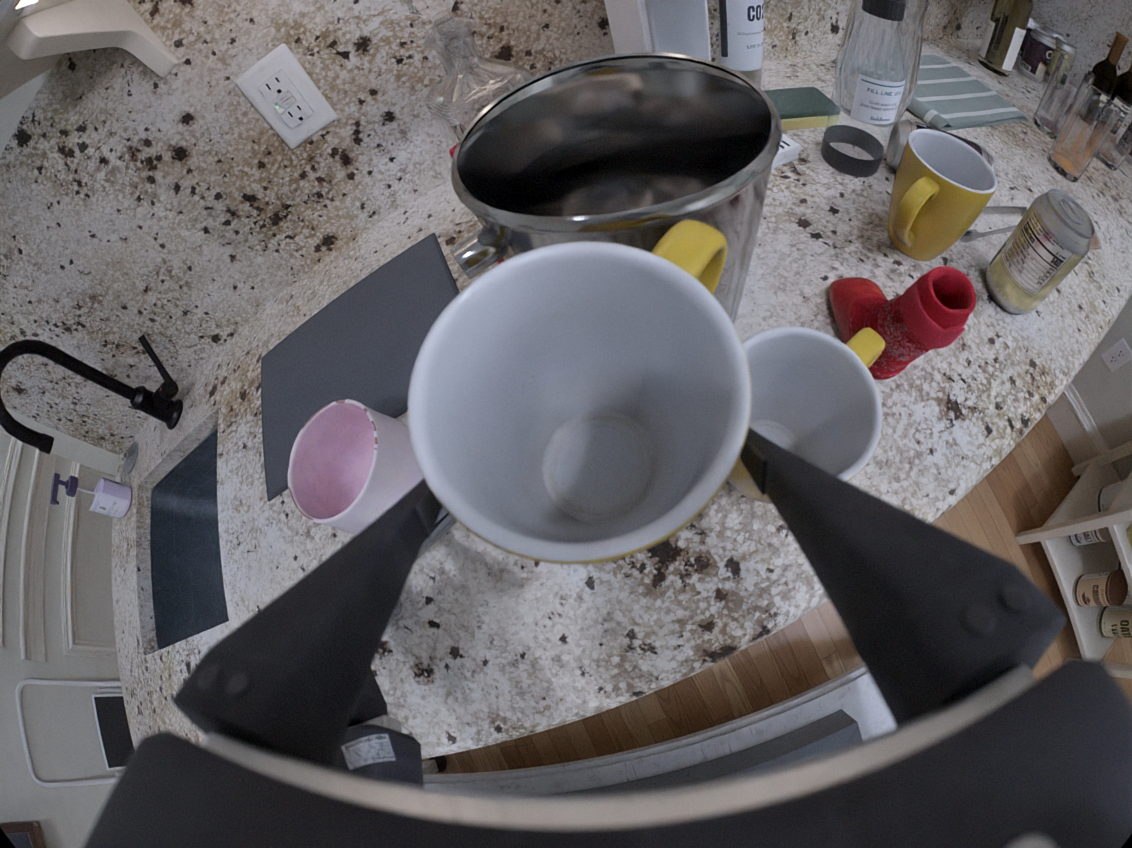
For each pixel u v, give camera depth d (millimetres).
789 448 269
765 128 177
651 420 185
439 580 304
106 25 103
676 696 957
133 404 427
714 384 113
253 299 502
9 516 667
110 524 1205
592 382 184
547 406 186
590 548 85
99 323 361
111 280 334
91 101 167
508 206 275
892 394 265
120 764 623
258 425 428
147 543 465
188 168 305
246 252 438
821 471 74
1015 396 229
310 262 507
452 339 116
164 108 234
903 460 247
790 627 948
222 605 560
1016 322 246
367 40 301
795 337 199
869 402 177
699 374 125
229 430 445
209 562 579
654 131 269
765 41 439
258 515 378
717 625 245
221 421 458
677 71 214
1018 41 276
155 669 344
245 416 443
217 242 402
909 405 258
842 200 340
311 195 427
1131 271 198
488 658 272
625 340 152
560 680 255
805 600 235
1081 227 145
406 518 88
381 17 285
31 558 714
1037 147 296
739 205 166
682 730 913
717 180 271
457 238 446
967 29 404
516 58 387
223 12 194
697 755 716
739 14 331
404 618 298
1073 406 739
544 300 132
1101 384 612
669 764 722
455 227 455
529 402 175
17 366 287
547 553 86
